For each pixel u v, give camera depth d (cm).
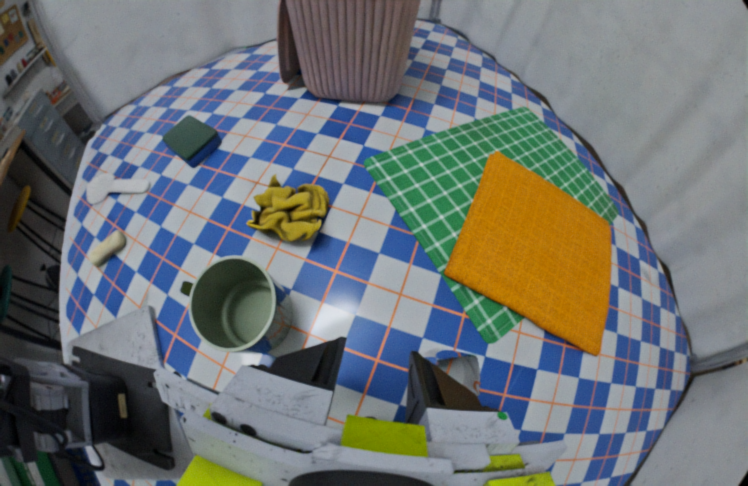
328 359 13.9
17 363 5.7
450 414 10.0
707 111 14.2
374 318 28.3
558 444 8.7
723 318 16.6
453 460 7.4
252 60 50.3
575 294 28.3
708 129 15.2
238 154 37.3
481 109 44.4
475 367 22.0
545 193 34.7
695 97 15.4
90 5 17.8
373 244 31.9
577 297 28.2
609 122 37.0
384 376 25.7
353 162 37.0
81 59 27.1
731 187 13.2
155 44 39.6
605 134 39.3
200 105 43.1
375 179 35.6
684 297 27.1
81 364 19.8
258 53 51.8
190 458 18.7
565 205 33.9
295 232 28.7
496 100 46.3
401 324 28.1
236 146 38.0
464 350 27.0
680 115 20.3
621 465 17.7
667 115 22.7
